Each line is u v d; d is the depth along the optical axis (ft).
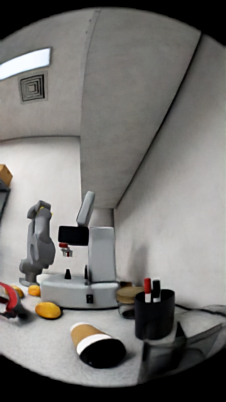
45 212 1.554
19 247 2.636
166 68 0.558
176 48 0.286
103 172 2.039
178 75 0.593
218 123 0.470
